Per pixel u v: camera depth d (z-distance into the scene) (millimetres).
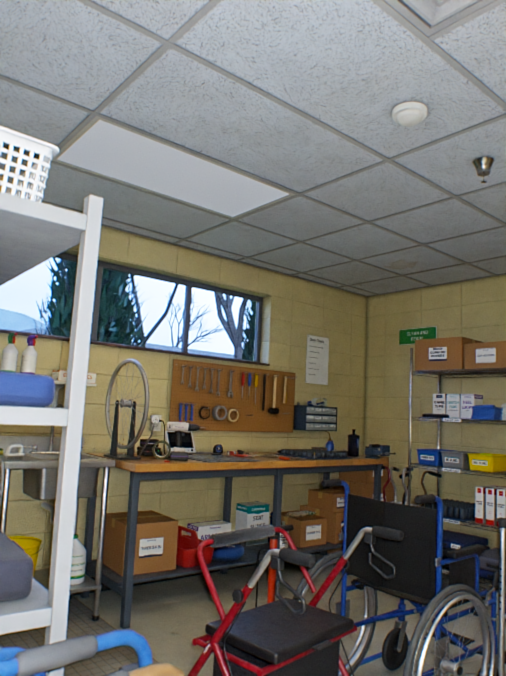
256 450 4488
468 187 2847
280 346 4743
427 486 4761
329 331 5158
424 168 2663
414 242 3774
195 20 1708
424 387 4913
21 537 3119
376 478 4458
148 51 1881
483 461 3960
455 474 4572
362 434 5358
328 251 4091
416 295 5102
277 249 4109
